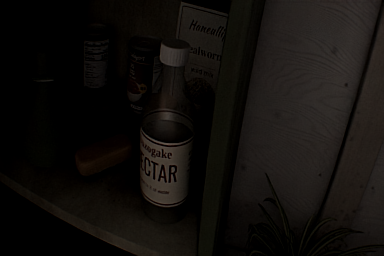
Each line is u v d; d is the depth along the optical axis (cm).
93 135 44.8
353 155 70.8
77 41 55.0
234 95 25.3
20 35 35.0
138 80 51.9
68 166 37.1
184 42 31.9
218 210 29.6
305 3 61.3
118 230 32.5
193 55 53.6
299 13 62.1
